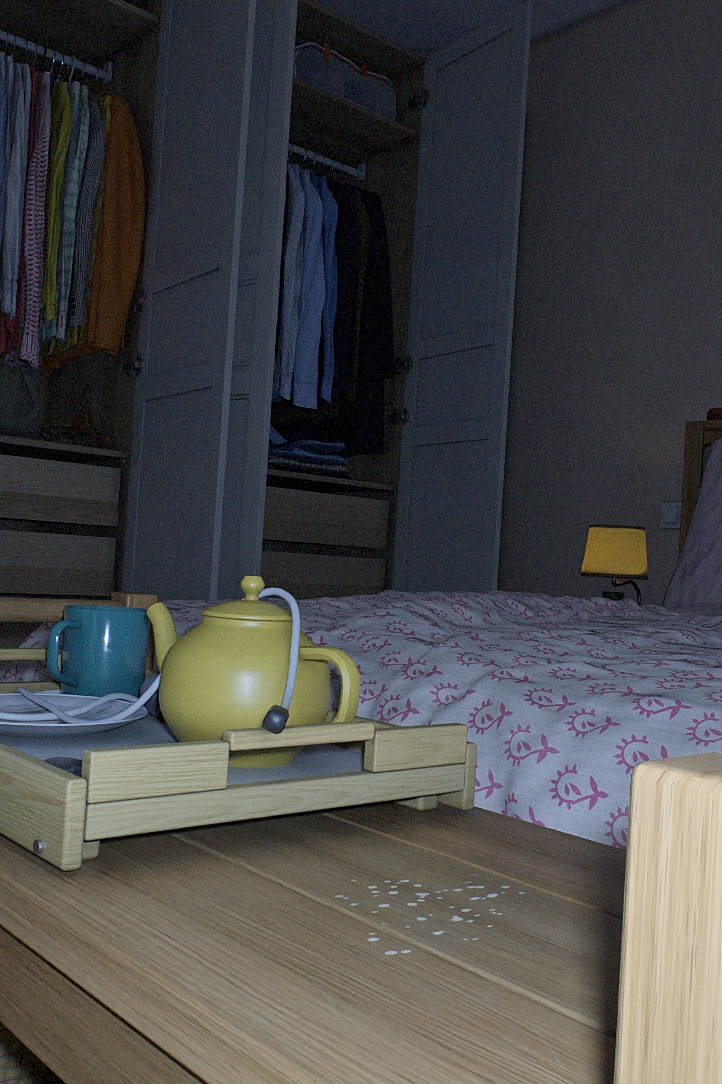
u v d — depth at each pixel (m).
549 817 0.850
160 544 2.691
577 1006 0.430
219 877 0.573
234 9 2.556
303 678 0.748
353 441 3.489
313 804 0.663
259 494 2.541
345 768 0.770
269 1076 0.372
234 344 2.643
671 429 3.349
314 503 3.311
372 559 3.477
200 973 0.440
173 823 0.597
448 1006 0.422
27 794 0.592
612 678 0.991
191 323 2.631
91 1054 0.489
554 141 3.792
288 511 3.245
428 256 3.466
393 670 1.128
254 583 0.784
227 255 2.490
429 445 3.396
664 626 1.497
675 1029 0.252
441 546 3.313
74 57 3.010
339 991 0.430
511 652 1.106
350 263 3.382
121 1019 0.470
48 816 0.570
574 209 3.702
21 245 2.721
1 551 2.655
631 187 3.524
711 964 0.247
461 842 0.681
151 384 2.781
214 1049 0.398
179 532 2.610
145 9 2.960
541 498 3.733
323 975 0.446
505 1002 0.430
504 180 3.170
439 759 0.737
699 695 0.894
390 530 3.528
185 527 2.586
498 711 0.966
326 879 0.582
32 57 3.141
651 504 3.387
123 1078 0.466
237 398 2.619
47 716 0.866
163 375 2.726
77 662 0.980
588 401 3.603
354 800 0.686
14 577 2.679
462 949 0.487
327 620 1.468
